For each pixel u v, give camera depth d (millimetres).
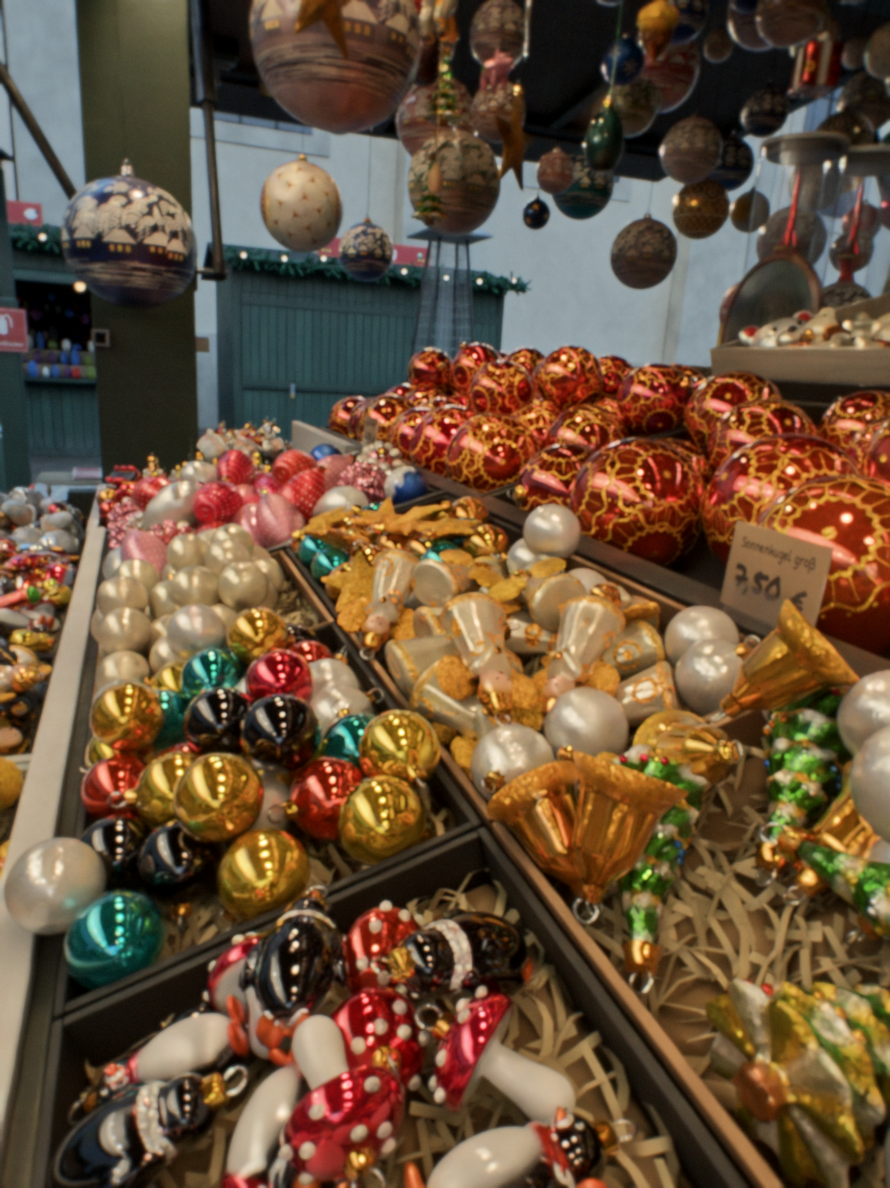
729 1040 158
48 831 292
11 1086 193
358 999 180
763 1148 157
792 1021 142
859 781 172
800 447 382
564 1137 153
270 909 232
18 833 290
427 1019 203
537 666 349
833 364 600
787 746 229
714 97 2159
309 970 183
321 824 260
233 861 234
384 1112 154
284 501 605
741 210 1430
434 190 828
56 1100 190
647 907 200
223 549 480
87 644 494
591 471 454
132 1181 164
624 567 395
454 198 1142
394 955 178
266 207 1219
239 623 362
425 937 182
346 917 232
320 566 491
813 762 223
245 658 363
